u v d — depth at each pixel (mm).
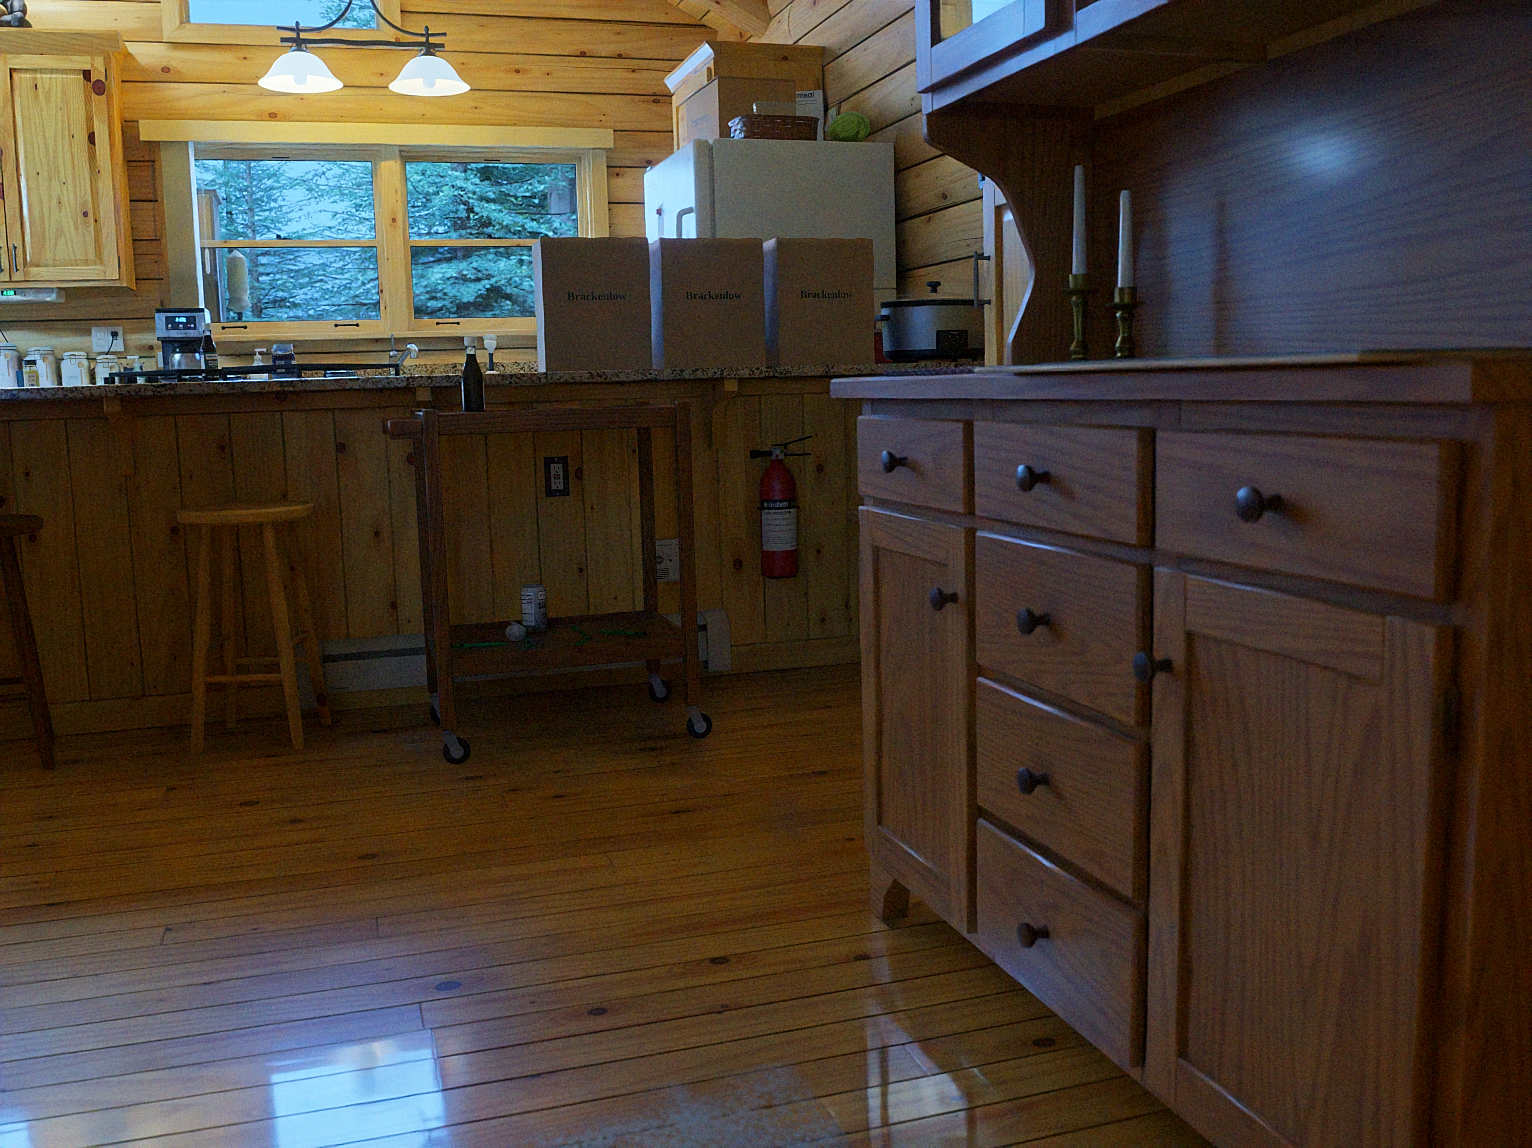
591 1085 1695
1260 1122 1248
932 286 4099
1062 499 1523
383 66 6448
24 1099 1678
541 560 3896
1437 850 1033
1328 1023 1161
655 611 3702
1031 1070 1700
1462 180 1467
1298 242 1727
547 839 2639
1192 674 1322
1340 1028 1147
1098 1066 1704
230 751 3359
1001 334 2997
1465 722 1013
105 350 6216
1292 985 1205
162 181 6193
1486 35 1419
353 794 2968
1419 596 1023
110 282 5927
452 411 3501
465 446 3794
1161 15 1612
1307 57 1684
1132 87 2019
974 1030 1813
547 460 3863
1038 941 1643
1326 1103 1169
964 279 4447
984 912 1781
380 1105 1656
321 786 3036
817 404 4095
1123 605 1417
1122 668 1427
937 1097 1643
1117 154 2105
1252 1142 1260
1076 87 2011
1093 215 2183
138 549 3566
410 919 2251
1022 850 1668
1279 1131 1228
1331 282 1675
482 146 6607
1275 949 1225
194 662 3334
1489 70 1420
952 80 1975
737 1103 1643
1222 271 1879
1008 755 1688
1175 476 1314
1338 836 1136
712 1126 1592
